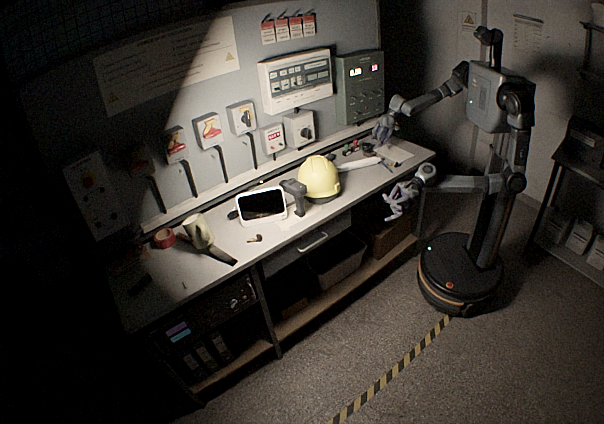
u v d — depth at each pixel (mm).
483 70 1195
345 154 1905
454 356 1734
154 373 1797
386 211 2222
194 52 1193
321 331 2002
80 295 2340
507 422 1321
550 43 1831
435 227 2650
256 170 1658
